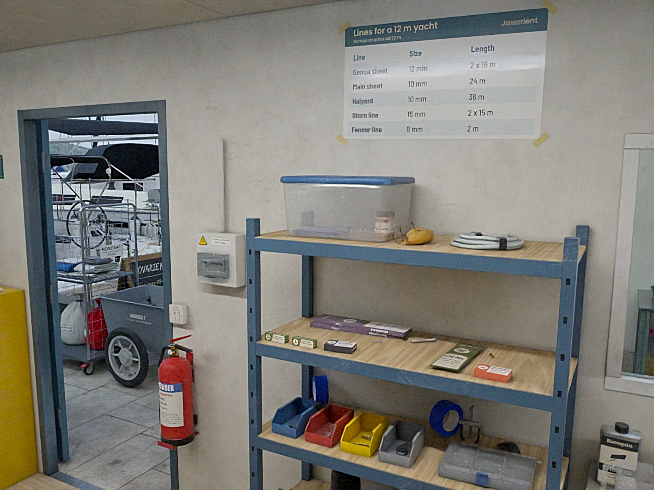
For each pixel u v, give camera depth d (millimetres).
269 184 2303
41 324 3165
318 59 2130
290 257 2299
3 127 3070
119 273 5167
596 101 1711
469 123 1898
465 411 2032
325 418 2063
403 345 1912
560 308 1456
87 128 14247
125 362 4571
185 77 2437
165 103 2505
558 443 1500
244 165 2349
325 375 2249
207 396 2608
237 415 2537
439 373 1654
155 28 2482
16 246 3145
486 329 1959
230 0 2061
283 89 2217
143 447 3637
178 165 2516
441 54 1912
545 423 1904
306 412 2005
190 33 2395
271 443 1956
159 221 9849
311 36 2132
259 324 1946
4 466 3120
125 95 2614
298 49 2165
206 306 2542
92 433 3814
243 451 2548
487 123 1870
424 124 1970
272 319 2380
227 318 2494
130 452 3570
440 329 2038
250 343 1944
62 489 3143
